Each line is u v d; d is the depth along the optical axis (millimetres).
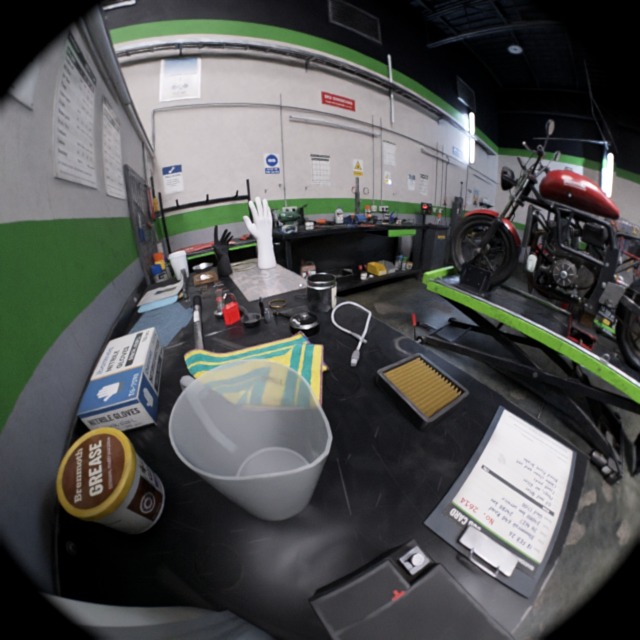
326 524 179
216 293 701
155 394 323
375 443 268
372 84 2107
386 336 489
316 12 1156
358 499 203
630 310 494
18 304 136
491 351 1736
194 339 501
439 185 3690
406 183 3243
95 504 98
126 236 728
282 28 1205
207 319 588
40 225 182
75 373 259
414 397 312
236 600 99
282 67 1547
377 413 312
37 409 137
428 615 51
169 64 986
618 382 501
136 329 531
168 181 1667
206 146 1696
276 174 2222
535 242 998
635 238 365
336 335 500
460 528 148
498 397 304
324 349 457
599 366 618
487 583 85
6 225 98
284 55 1429
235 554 144
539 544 93
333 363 417
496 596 68
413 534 158
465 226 1423
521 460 194
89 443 151
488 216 1230
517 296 1384
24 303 150
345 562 141
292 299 681
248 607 94
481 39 1595
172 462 231
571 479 138
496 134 4161
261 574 128
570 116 1923
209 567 125
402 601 64
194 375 376
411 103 2532
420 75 2295
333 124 2178
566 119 2124
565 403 874
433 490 199
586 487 489
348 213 2948
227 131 1719
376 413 312
